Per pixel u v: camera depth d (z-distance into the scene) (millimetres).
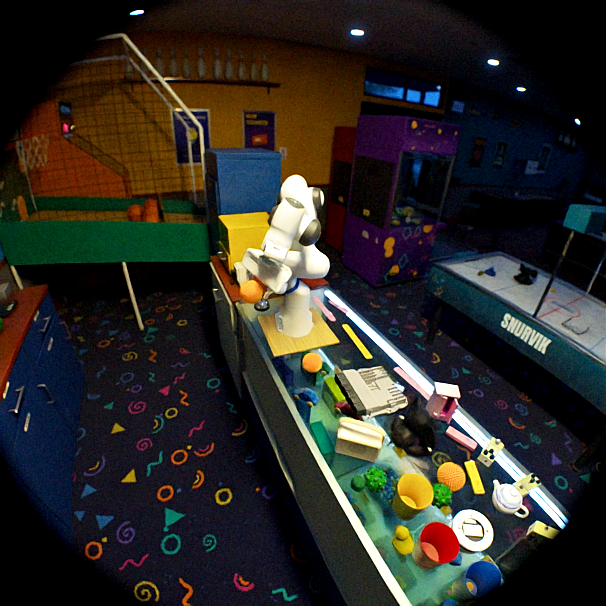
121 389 2185
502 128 5970
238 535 1418
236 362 1879
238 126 3910
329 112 4327
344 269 4253
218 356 2573
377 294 3666
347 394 1070
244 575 1260
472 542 632
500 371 2561
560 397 2288
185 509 1505
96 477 1590
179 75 3298
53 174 2626
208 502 1551
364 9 2339
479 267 2579
